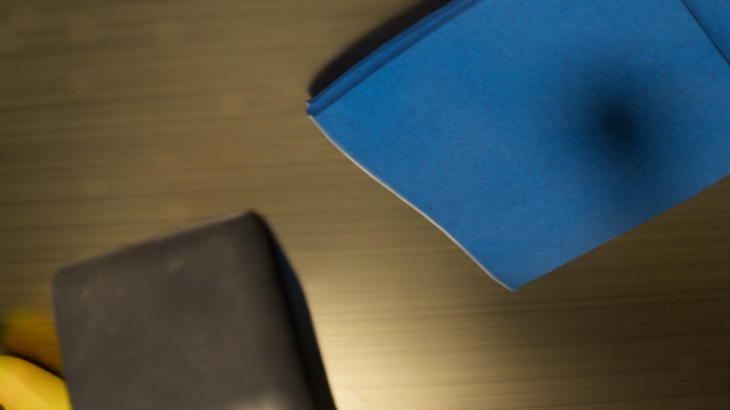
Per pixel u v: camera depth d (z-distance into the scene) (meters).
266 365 0.094
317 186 0.458
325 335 0.530
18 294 0.504
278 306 0.097
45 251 0.483
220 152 0.443
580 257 0.494
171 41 0.402
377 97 0.405
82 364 0.096
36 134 0.432
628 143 0.425
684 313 0.527
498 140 0.423
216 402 0.093
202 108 0.426
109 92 0.418
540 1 0.375
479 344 0.539
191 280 0.098
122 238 0.478
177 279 0.099
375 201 0.465
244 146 0.441
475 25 0.384
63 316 0.099
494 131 0.420
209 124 0.432
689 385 0.572
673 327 0.534
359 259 0.491
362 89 0.403
